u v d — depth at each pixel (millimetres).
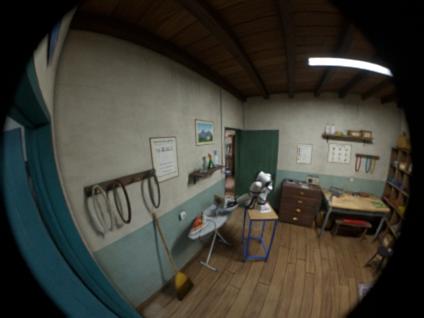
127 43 730
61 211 443
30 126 269
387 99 900
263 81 1917
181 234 1541
